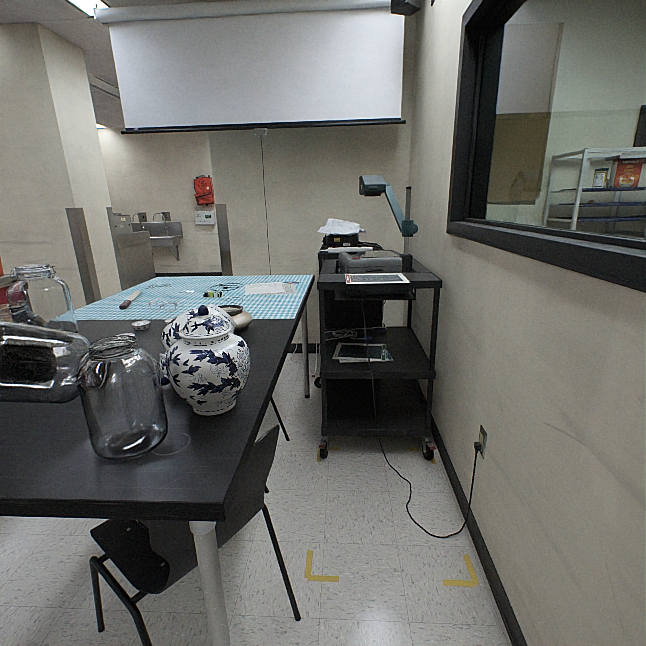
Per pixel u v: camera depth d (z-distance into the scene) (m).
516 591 1.196
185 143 6.837
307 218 3.239
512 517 1.221
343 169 3.106
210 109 2.663
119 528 1.134
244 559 1.529
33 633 1.281
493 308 1.366
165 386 1.034
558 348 0.952
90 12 2.796
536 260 1.058
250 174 3.157
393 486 1.900
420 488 1.882
